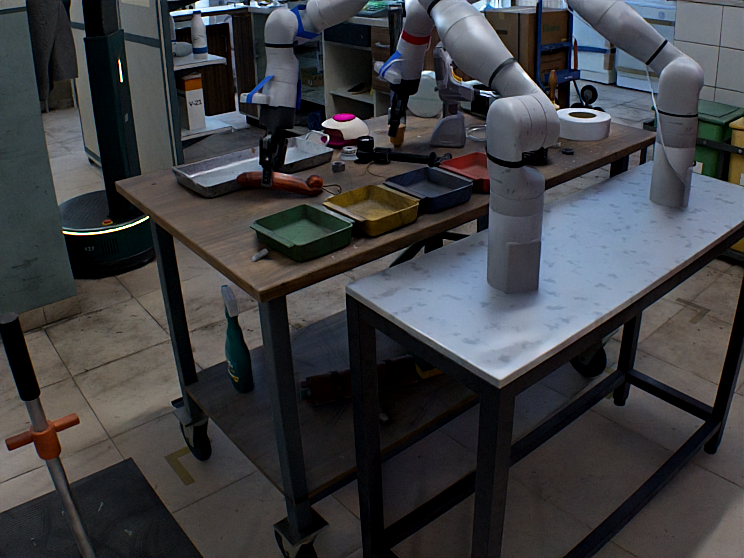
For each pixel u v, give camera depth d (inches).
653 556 57.87
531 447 67.29
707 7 121.17
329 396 62.91
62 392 82.37
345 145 68.65
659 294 47.07
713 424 67.83
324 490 54.62
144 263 117.40
